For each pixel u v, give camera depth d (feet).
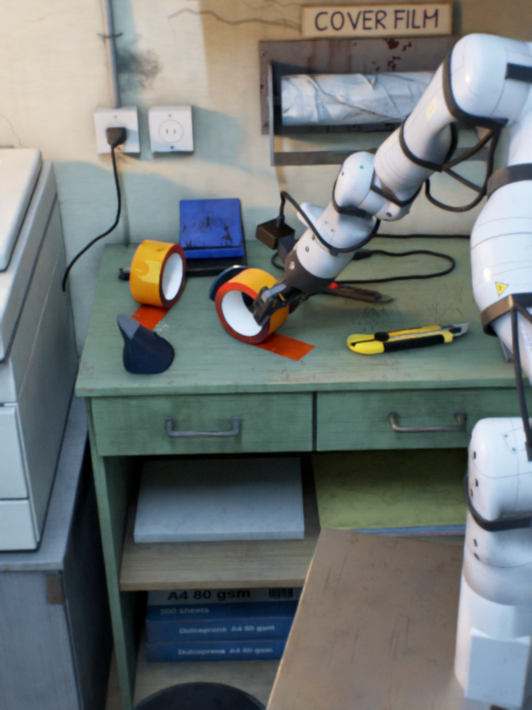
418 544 5.031
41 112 6.785
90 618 7.116
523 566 3.986
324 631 4.636
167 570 6.892
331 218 5.402
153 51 6.603
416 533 7.072
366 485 7.356
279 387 5.965
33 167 6.440
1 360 5.474
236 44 6.586
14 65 6.640
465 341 6.222
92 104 6.762
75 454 6.808
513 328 3.912
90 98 6.743
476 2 6.475
